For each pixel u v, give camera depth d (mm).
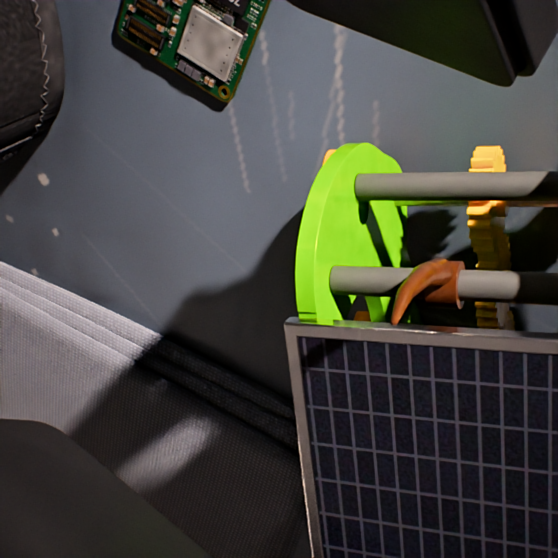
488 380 144
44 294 305
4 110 234
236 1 217
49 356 314
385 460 158
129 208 272
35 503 71
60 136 270
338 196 165
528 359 140
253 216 251
